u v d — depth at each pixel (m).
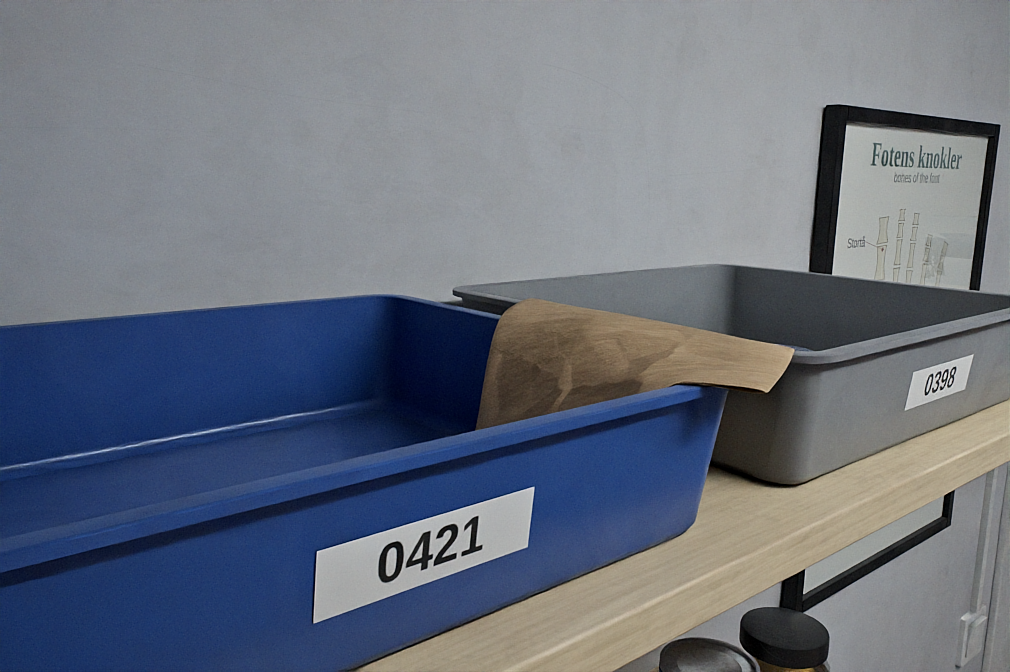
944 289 0.645
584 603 0.307
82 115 0.441
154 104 0.463
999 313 0.530
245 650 0.231
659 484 0.338
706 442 0.352
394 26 0.552
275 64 0.503
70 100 0.436
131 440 0.446
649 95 0.722
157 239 0.474
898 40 0.987
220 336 0.474
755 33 0.806
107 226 0.456
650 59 0.716
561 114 0.659
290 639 0.240
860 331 0.691
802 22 0.855
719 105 0.787
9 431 0.410
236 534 0.219
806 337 0.724
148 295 0.475
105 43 0.443
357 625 0.254
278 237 0.521
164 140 0.469
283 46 0.505
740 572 0.347
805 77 0.873
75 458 0.428
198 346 0.467
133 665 0.210
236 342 0.480
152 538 0.204
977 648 1.458
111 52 0.445
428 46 0.571
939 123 1.043
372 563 0.251
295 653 0.242
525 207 0.649
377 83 0.550
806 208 0.913
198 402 0.468
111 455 0.437
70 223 0.444
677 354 0.381
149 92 0.460
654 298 0.718
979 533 1.407
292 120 0.516
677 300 0.739
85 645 0.201
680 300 0.741
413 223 0.584
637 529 0.337
